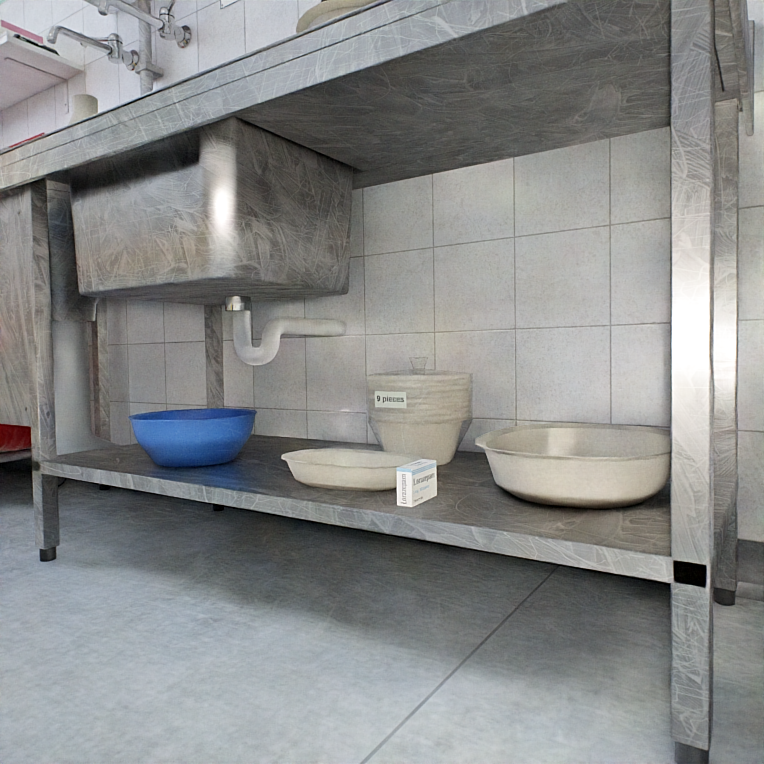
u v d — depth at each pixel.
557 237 1.263
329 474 0.976
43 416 1.330
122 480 1.162
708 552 0.619
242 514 1.721
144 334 2.028
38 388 1.321
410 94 0.979
